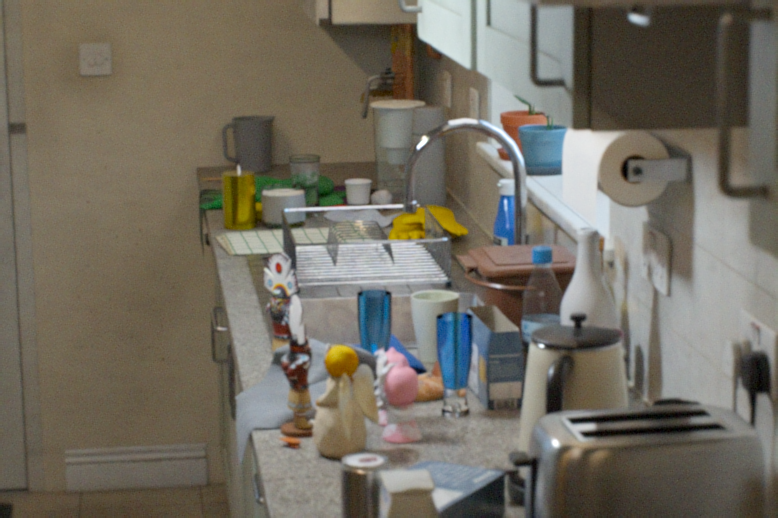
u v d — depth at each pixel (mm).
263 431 2984
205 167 5463
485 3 2599
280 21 5430
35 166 5421
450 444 2907
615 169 2811
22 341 5510
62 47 5369
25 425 5557
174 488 5619
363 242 3869
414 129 4688
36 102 5388
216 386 5605
